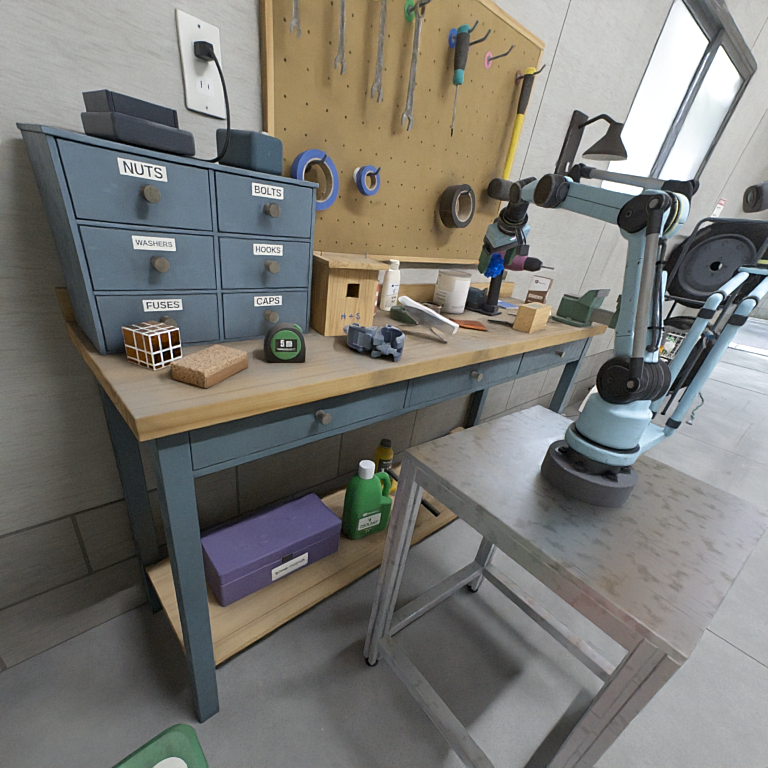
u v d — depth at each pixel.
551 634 1.166
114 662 1.048
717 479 2.347
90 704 0.966
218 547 1.011
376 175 0.985
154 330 0.620
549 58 1.293
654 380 0.631
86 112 0.612
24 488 0.852
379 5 0.869
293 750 0.935
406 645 1.193
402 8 0.903
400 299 0.969
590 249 2.092
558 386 1.630
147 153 0.573
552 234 1.780
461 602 1.354
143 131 0.557
